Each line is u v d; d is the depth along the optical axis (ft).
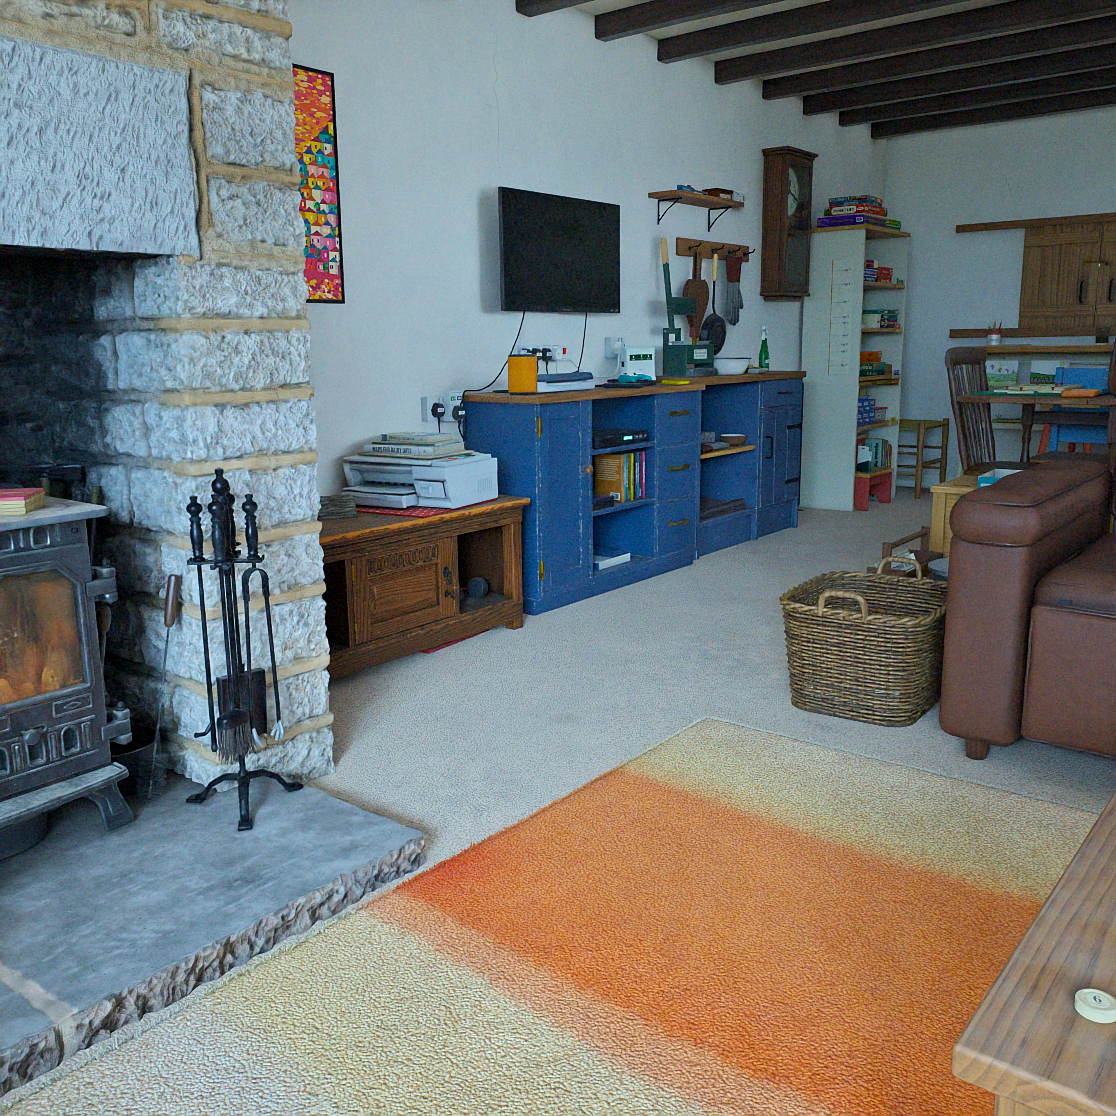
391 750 8.177
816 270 18.760
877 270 19.035
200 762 7.082
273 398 6.965
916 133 20.876
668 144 15.219
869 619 8.294
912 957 5.313
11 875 5.926
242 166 6.620
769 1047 4.647
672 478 13.987
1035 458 14.286
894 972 5.188
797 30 13.446
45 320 7.410
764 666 10.138
